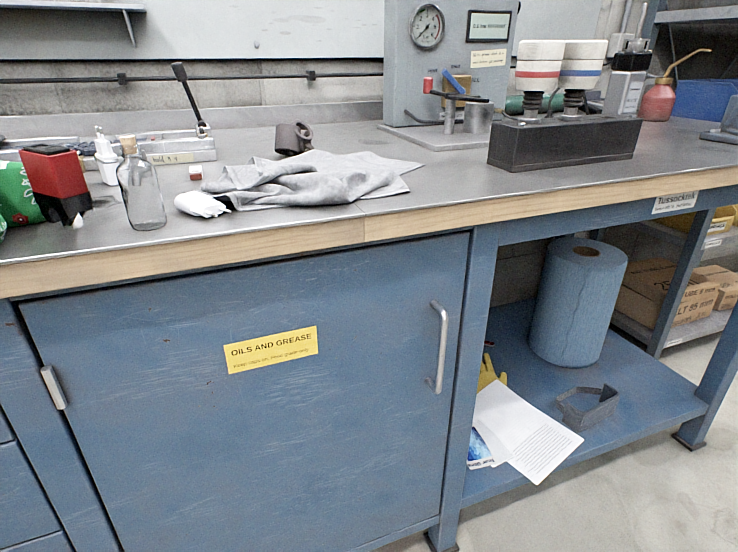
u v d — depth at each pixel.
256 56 1.084
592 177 0.700
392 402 0.771
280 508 0.782
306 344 0.648
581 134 0.743
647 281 1.697
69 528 0.630
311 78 1.130
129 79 0.996
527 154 0.720
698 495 1.200
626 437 1.159
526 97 0.711
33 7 0.871
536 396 1.288
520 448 1.119
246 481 0.723
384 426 0.790
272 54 1.094
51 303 0.495
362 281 0.636
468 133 0.992
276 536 0.811
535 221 0.711
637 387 1.323
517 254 1.735
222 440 0.668
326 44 1.130
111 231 0.497
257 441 0.695
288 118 1.172
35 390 0.527
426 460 0.880
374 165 0.765
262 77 1.093
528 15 1.296
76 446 0.589
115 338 0.539
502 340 1.534
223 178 0.670
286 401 0.681
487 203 0.621
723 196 0.863
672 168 0.749
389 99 1.052
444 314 0.674
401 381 0.756
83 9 0.908
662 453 1.322
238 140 0.985
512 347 1.498
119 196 0.614
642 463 1.291
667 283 1.683
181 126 1.088
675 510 1.161
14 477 0.570
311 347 0.653
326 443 0.754
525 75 0.684
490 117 0.979
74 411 0.561
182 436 0.638
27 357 0.507
